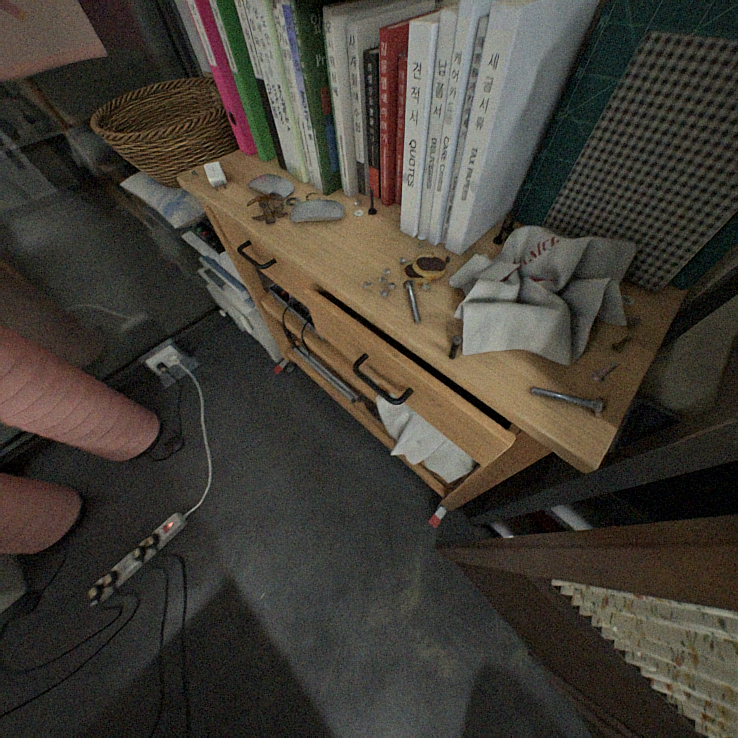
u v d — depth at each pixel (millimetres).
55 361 894
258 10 473
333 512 1117
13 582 1009
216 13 550
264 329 1291
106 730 840
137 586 1017
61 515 1050
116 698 874
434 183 470
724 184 369
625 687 415
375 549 1049
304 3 431
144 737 831
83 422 974
